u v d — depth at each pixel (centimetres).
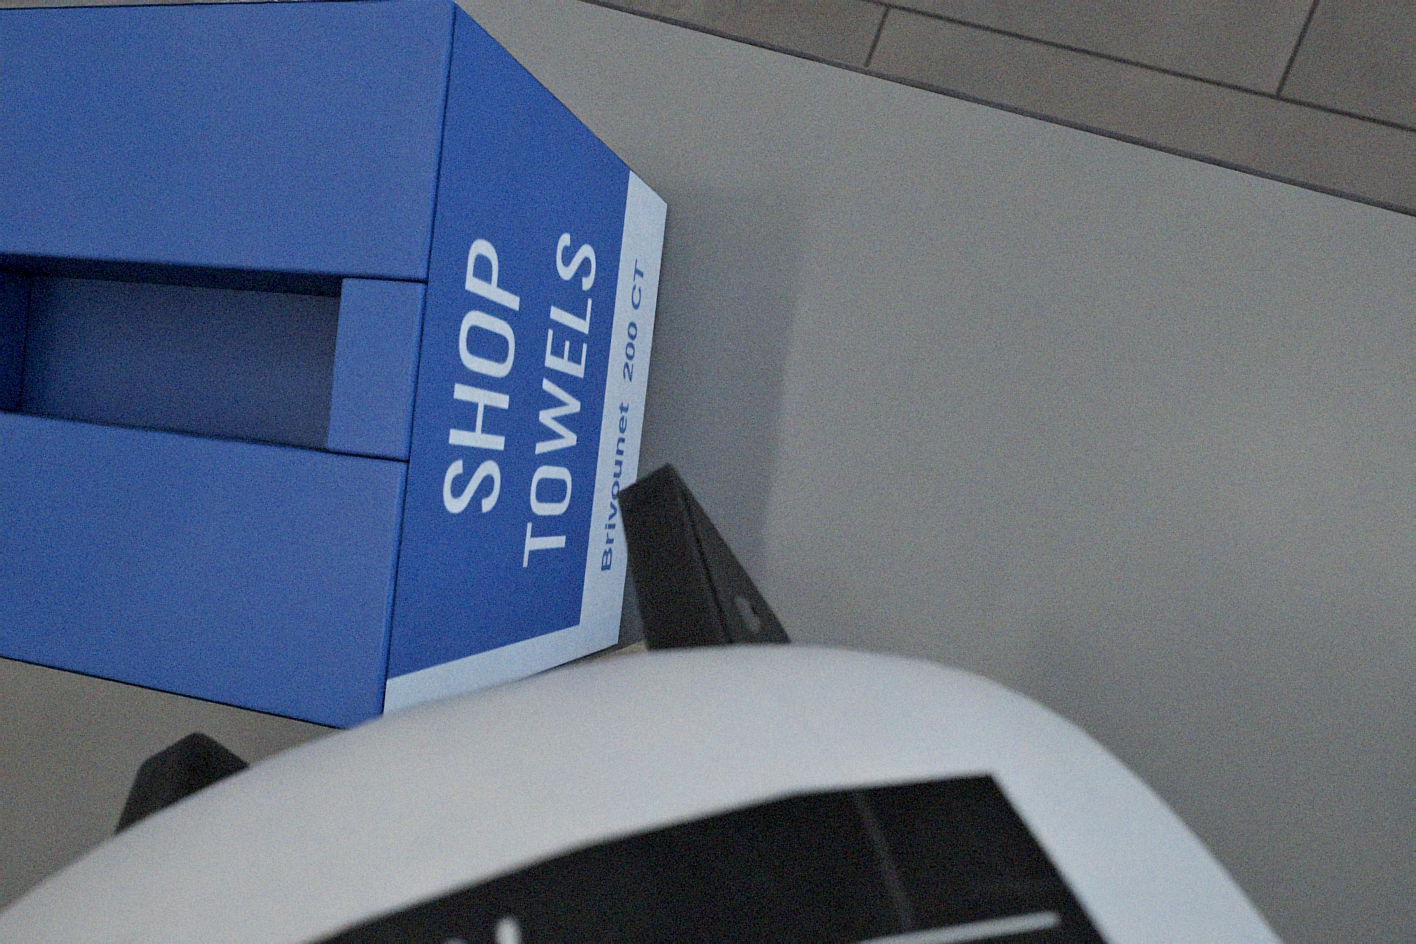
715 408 24.5
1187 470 21.6
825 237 23.8
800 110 23.9
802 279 23.9
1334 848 20.8
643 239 23.5
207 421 18.8
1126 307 21.9
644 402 24.9
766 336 24.2
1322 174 95.8
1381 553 20.6
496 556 18.3
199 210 16.2
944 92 23.1
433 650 16.6
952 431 23.0
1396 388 20.5
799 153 24.0
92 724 30.0
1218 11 98.3
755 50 24.2
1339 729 20.8
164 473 16.4
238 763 7.3
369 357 15.3
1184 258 21.6
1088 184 22.1
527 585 19.7
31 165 17.1
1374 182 94.6
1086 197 22.2
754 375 24.3
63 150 16.9
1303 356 21.0
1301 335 21.0
